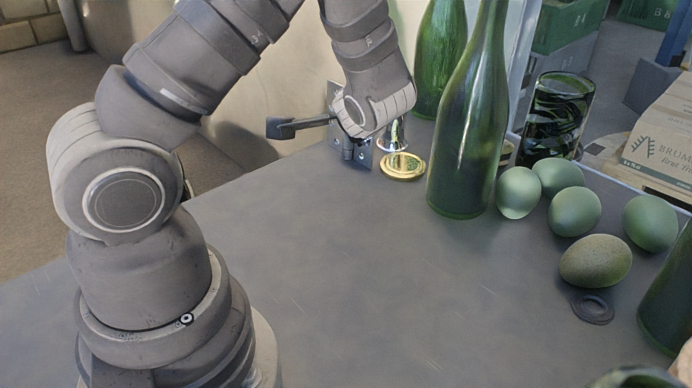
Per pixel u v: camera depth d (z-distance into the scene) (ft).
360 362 1.558
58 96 8.485
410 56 3.624
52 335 1.625
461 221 2.116
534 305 1.749
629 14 12.421
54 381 1.491
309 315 1.705
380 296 1.776
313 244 1.992
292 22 4.563
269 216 2.130
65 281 1.817
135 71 0.838
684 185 5.183
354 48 1.079
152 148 0.882
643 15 12.374
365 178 2.364
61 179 0.828
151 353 1.039
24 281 1.814
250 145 6.319
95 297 0.998
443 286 1.817
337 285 1.817
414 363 1.556
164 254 0.985
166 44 0.841
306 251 1.959
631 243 2.013
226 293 1.160
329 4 1.000
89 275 0.952
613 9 12.881
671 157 5.159
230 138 6.712
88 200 0.839
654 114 5.333
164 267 0.979
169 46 0.840
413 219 2.123
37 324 1.660
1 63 9.632
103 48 9.665
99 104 0.857
